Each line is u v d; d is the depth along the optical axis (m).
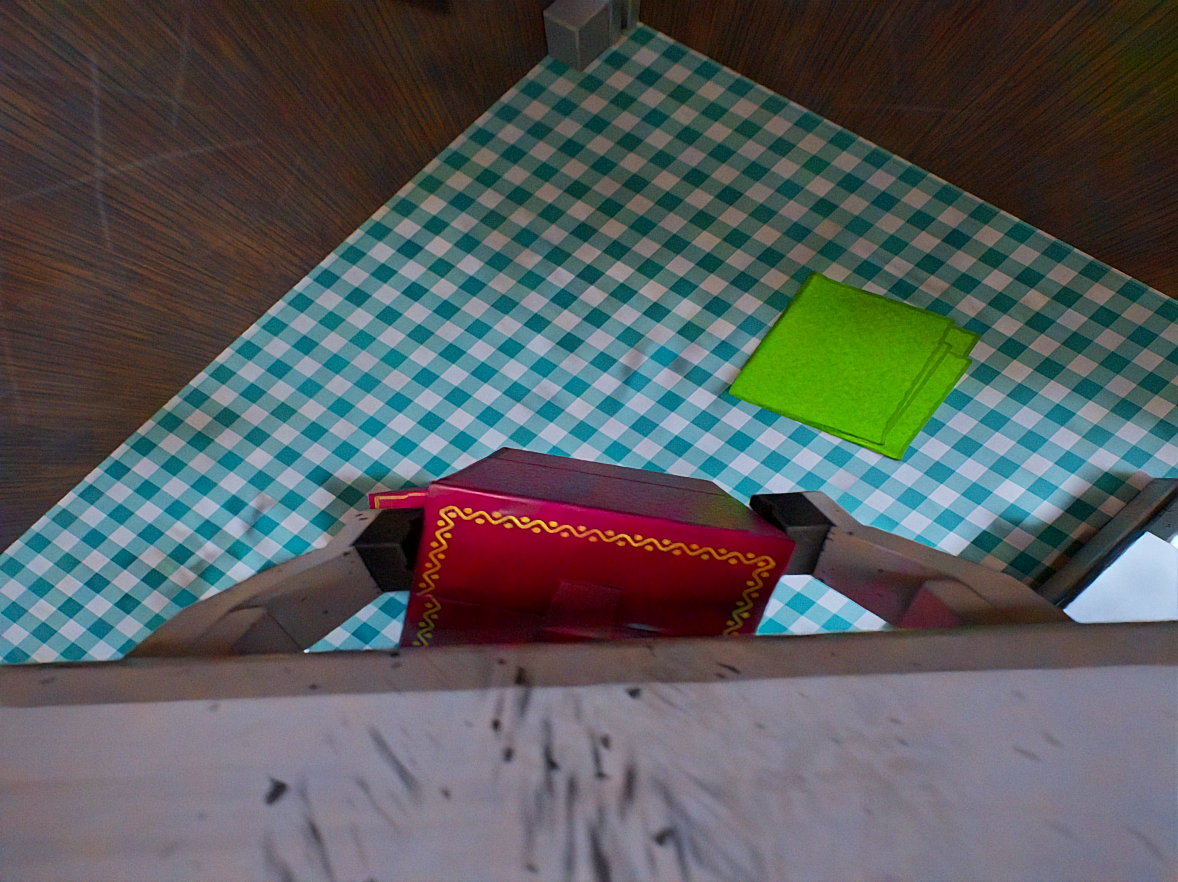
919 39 0.266
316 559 0.073
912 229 0.334
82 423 0.311
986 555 0.318
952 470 0.322
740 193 0.341
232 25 0.208
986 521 0.319
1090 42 0.228
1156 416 0.319
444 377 0.342
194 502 0.344
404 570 0.081
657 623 0.073
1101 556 0.299
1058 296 0.327
